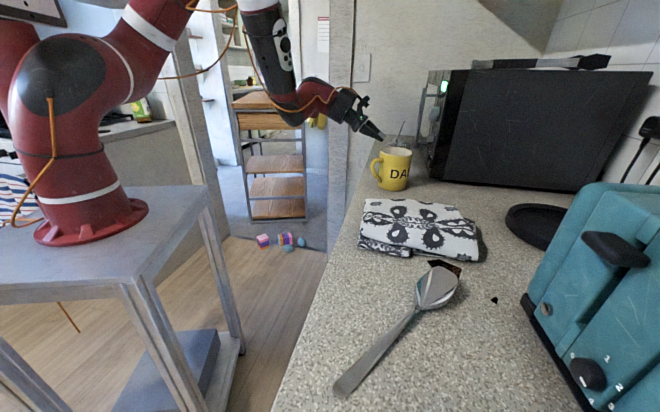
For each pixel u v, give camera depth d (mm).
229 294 984
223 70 2930
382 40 1089
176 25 595
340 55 1138
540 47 978
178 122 1524
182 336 993
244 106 1718
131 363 1141
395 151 680
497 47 1008
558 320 259
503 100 584
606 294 220
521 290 363
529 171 641
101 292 459
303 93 753
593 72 527
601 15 716
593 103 550
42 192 497
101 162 537
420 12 1016
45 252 500
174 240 598
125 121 1475
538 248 447
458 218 480
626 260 180
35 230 550
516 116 593
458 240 416
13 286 432
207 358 928
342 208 1503
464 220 494
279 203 2392
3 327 1288
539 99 568
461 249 408
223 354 1034
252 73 5149
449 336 298
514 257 428
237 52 4591
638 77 515
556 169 626
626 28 629
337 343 288
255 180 2389
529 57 999
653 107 538
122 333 1269
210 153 1688
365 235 455
